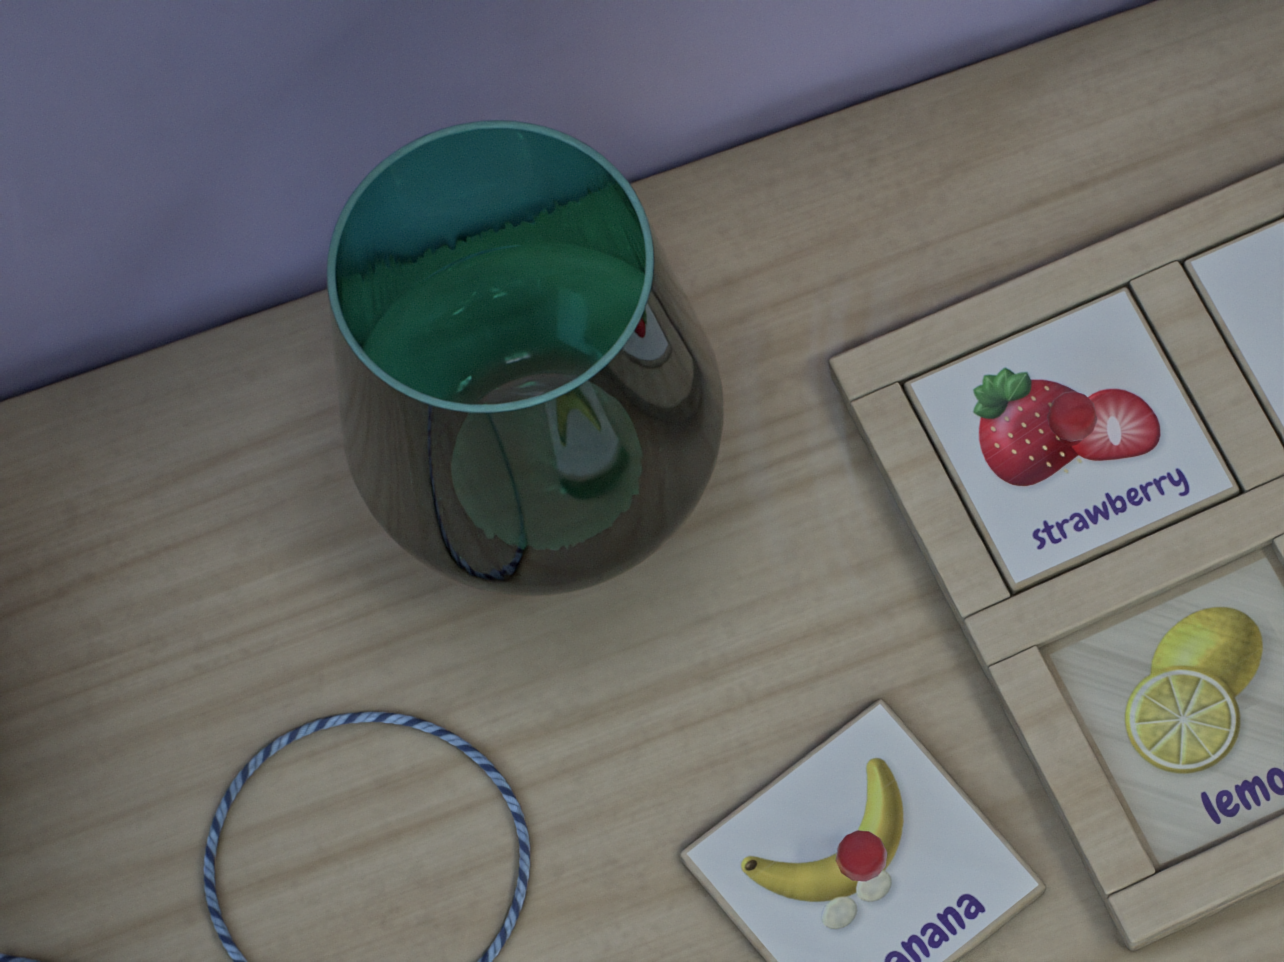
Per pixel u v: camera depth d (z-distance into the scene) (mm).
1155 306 1033
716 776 994
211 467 1027
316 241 1044
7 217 965
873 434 1018
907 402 1022
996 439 1017
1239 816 984
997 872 978
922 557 1018
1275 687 997
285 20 929
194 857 985
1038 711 988
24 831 988
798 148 1065
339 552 1018
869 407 1021
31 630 1009
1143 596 1002
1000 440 1017
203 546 1019
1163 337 1029
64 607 1012
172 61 926
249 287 1054
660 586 1014
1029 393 1023
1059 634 998
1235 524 1009
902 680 1004
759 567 1017
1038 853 986
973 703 1002
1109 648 1001
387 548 1018
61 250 992
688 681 1004
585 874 984
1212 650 1001
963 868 978
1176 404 1021
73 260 1000
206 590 1014
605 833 988
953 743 998
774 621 1011
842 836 981
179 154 970
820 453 1029
